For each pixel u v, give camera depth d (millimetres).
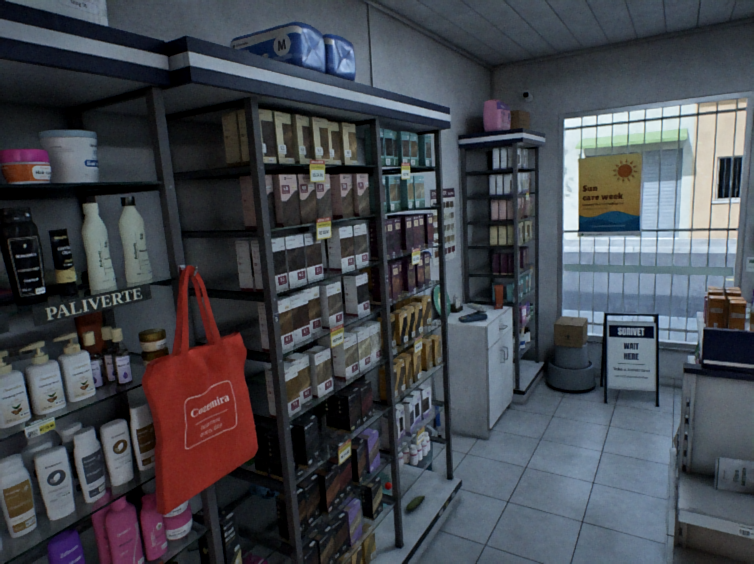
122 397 1603
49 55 1009
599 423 3789
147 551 1343
